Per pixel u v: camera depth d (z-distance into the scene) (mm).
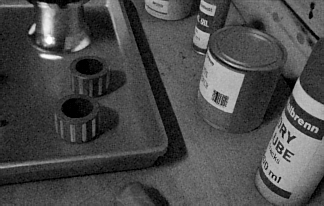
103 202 432
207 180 470
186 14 763
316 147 384
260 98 502
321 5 547
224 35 518
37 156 467
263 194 460
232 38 519
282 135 406
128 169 464
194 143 514
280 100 602
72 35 632
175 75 622
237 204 449
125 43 632
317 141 379
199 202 445
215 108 521
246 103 501
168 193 450
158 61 647
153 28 725
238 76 475
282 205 450
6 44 632
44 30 621
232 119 521
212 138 524
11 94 544
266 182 448
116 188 448
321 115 361
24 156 465
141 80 538
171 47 683
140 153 433
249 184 473
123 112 540
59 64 607
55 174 438
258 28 772
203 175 475
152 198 408
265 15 743
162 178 465
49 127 504
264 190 456
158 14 748
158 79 610
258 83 481
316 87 353
